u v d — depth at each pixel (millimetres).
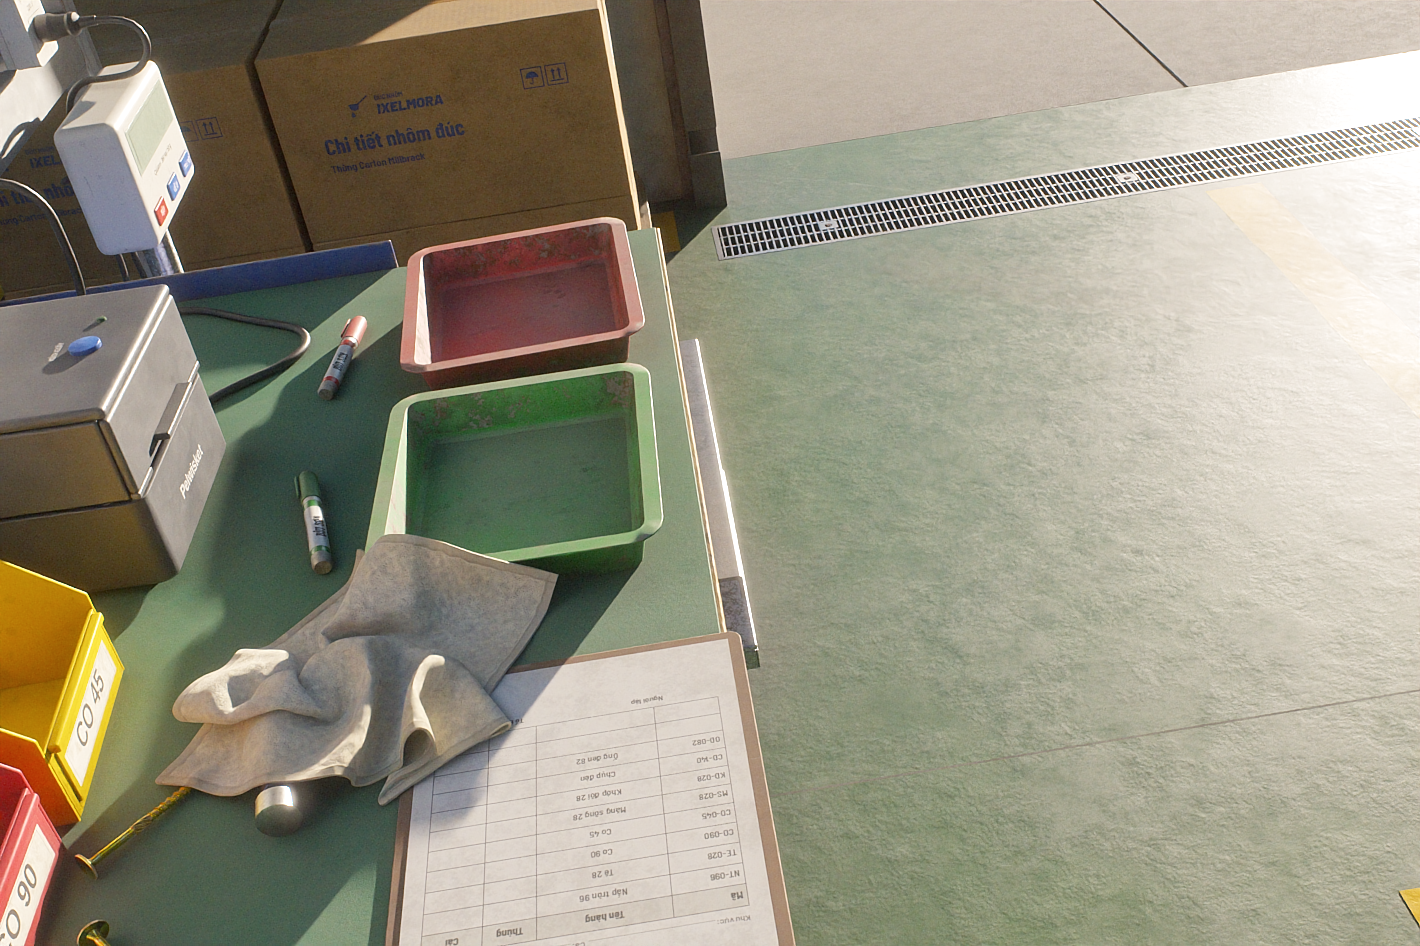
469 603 1062
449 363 1302
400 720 978
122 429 1076
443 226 2506
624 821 888
